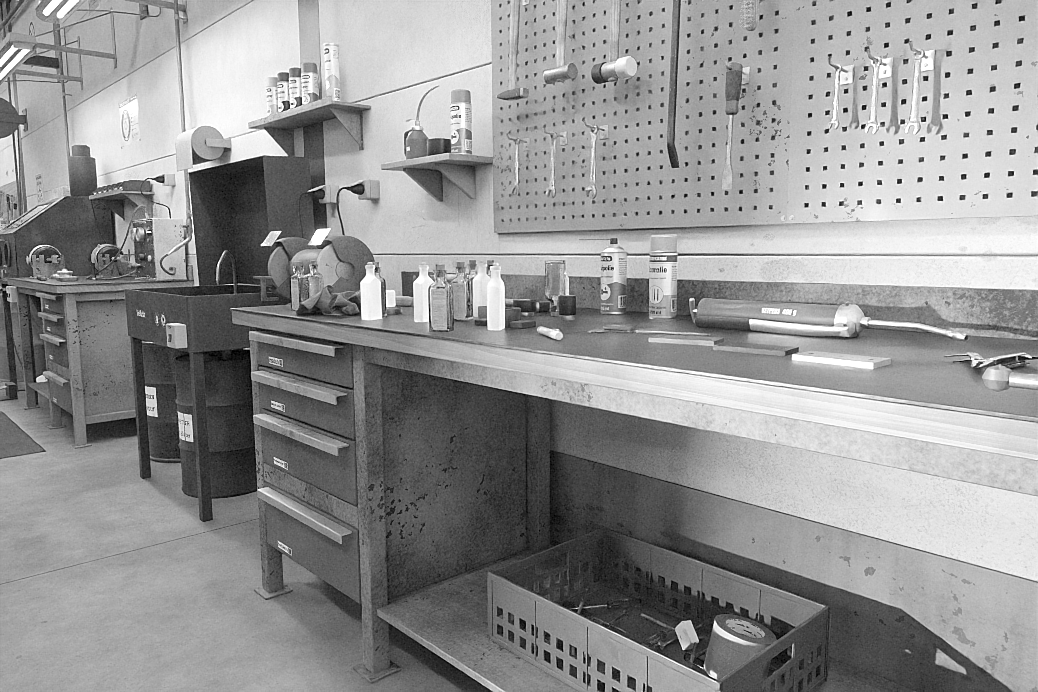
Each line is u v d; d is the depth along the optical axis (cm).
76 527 295.1
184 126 421.6
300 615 222.4
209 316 293.0
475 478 213.6
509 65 220.3
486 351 138.9
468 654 167.0
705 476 190.8
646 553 186.0
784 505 175.2
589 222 210.0
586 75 206.1
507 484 222.1
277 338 206.1
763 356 117.9
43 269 493.5
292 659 198.6
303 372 203.8
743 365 109.2
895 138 148.6
